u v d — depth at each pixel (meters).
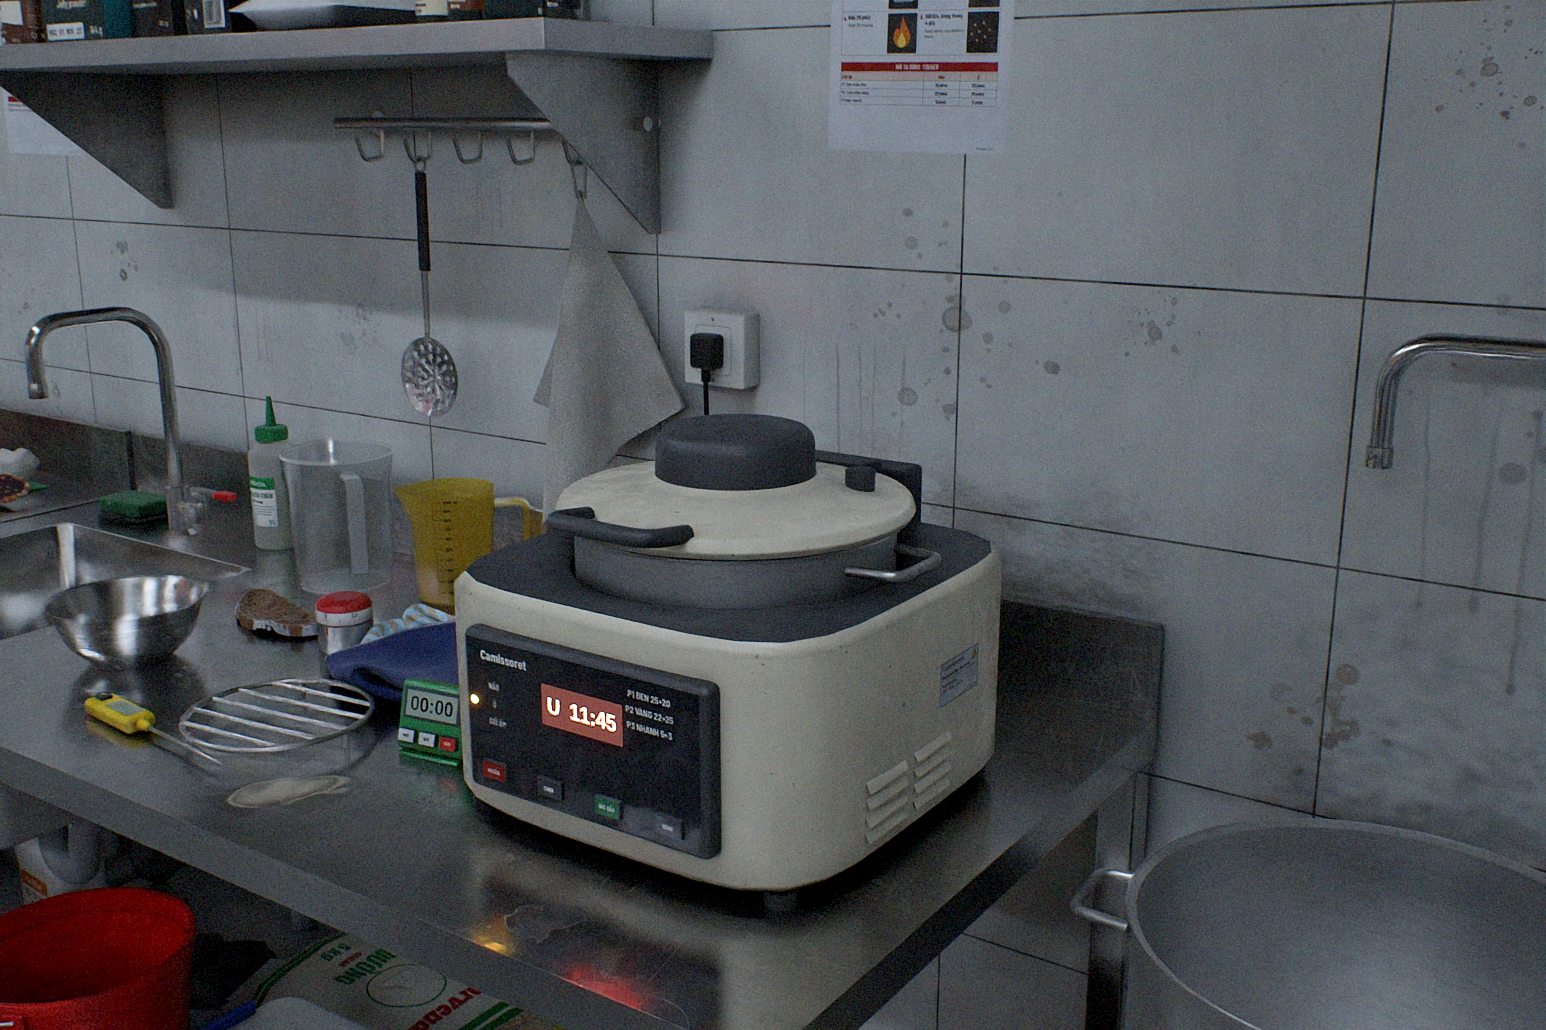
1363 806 1.442
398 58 1.666
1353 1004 1.264
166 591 1.759
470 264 1.963
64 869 2.059
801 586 1.198
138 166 2.239
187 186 2.263
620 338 1.796
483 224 1.936
